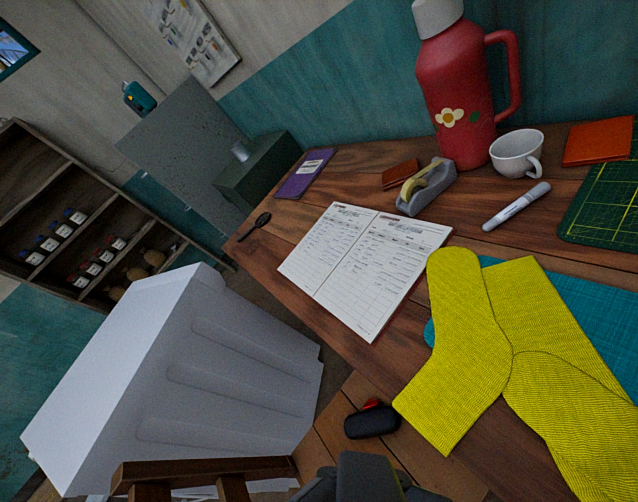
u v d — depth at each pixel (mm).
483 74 474
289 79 983
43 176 1785
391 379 431
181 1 948
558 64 478
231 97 1400
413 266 528
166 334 781
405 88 711
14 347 1935
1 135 1501
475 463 319
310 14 709
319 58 812
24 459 2154
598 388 293
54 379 2131
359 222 710
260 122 1426
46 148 1759
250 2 804
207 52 1148
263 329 1093
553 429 294
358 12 626
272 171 1313
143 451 684
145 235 2234
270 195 1219
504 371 348
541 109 552
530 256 420
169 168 1530
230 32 976
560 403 302
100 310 1980
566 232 412
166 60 1537
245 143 1749
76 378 913
